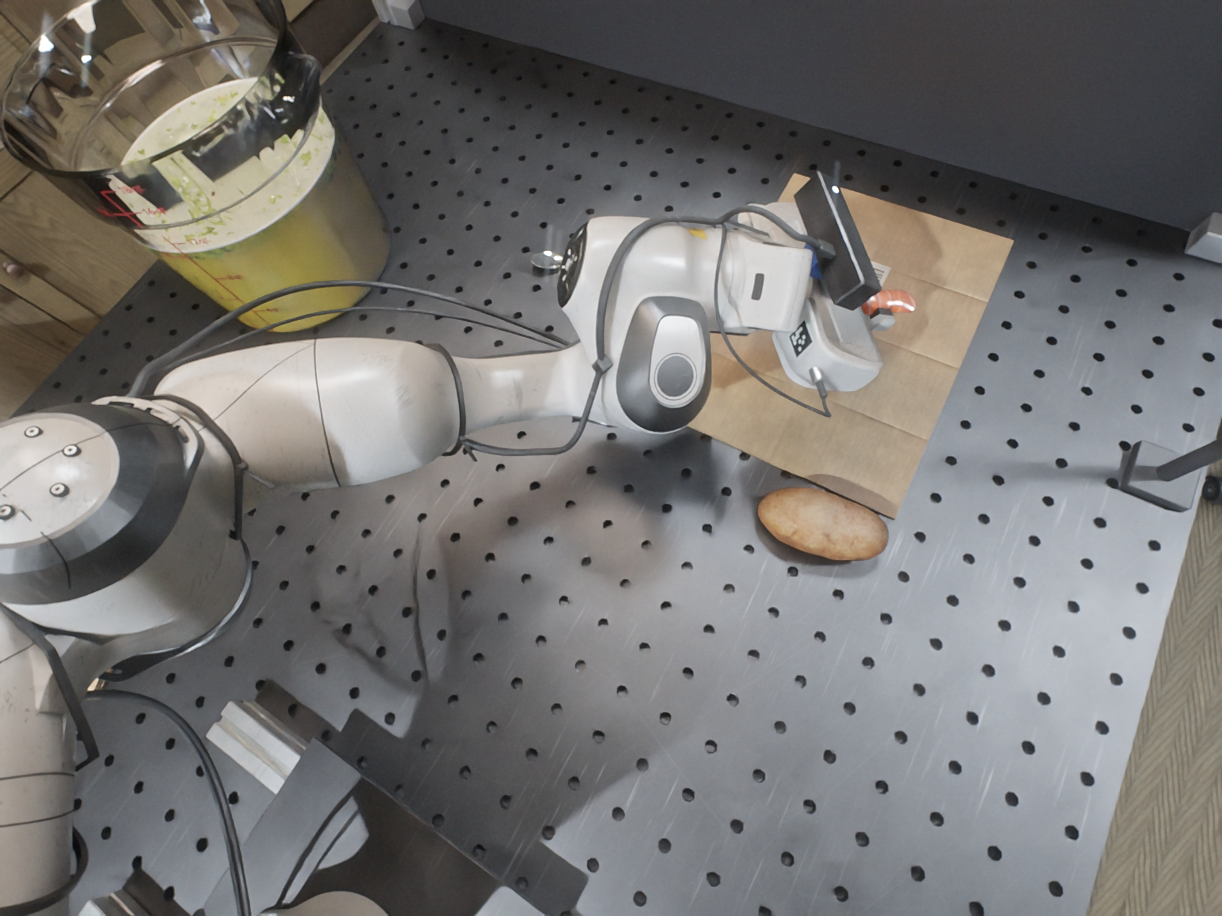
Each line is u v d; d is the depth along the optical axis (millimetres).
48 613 309
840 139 872
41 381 1565
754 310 491
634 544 688
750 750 596
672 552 679
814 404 720
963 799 560
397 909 543
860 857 553
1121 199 759
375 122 1007
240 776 646
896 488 671
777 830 569
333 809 580
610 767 606
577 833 588
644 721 618
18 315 1452
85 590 298
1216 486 1298
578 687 638
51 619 316
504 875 582
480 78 1017
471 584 693
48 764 309
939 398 704
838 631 627
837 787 576
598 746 614
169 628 371
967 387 709
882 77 781
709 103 930
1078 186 772
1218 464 1356
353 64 1072
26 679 315
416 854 557
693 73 916
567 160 922
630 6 875
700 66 900
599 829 587
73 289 1530
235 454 372
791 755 590
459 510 729
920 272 769
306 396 393
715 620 646
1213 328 699
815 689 610
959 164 826
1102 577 616
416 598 695
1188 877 1097
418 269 878
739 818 576
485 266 865
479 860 589
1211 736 1171
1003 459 672
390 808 574
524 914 529
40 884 287
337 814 578
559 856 583
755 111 913
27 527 275
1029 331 726
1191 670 1215
